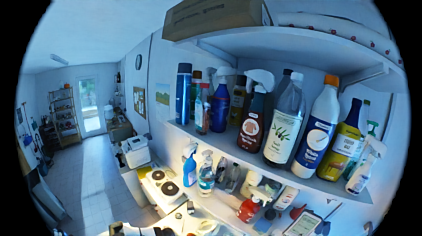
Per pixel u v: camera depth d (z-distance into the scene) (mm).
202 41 331
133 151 1099
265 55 384
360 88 204
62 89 1310
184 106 465
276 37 206
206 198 544
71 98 1711
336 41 106
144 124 1587
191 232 612
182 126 481
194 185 626
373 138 87
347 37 84
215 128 450
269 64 459
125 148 1116
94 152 2048
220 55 431
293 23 154
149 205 1377
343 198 119
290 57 317
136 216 1106
